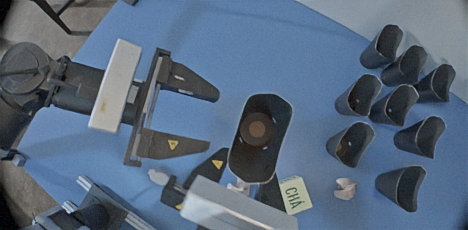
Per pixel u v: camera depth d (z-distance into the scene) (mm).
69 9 1503
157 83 274
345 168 586
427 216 554
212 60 651
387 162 588
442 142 596
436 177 576
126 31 674
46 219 379
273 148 327
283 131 296
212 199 160
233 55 654
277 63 648
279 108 297
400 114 544
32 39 1459
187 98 628
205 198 158
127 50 208
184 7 688
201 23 676
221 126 611
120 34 672
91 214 478
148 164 592
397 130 605
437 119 498
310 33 667
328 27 671
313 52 654
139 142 243
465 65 509
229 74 642
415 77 544
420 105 620
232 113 618
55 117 619
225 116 617
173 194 215
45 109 625
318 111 618
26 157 594
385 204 565
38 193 1236
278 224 162
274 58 651
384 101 535
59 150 599
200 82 292
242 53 655
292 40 662
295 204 505
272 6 687
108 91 194
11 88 187
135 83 249
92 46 665
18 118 199
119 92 200
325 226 556
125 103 204
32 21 1494
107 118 192
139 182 582
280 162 591
